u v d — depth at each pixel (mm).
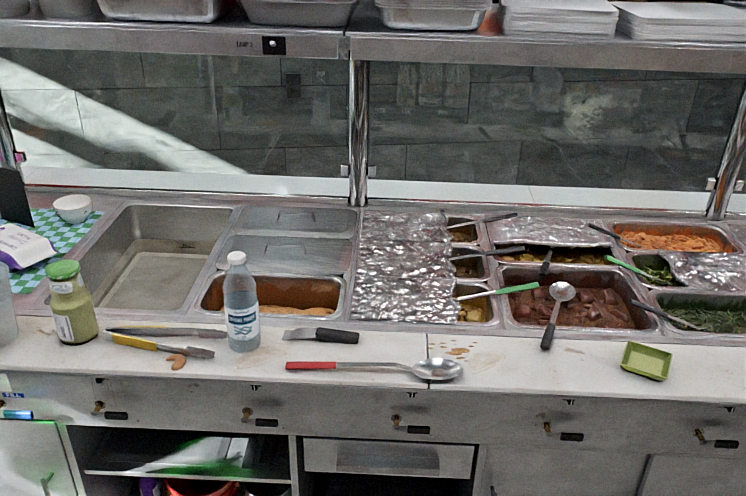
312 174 3232
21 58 2761
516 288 1439
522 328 1349
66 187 1853
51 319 1333
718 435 1440
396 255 1590
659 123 3392
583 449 1479
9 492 1624
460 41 1174
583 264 1581
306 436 1497
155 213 1831
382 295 1431
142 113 2954
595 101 3272
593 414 1423
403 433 1473
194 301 1404
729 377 1230
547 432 1418
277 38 1179
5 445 1540
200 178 1981
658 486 1532
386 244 1638
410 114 3155
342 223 1728
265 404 1445
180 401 1450
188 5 1173
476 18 1177
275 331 1318
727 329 1423
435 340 1306
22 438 1526
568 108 3269
